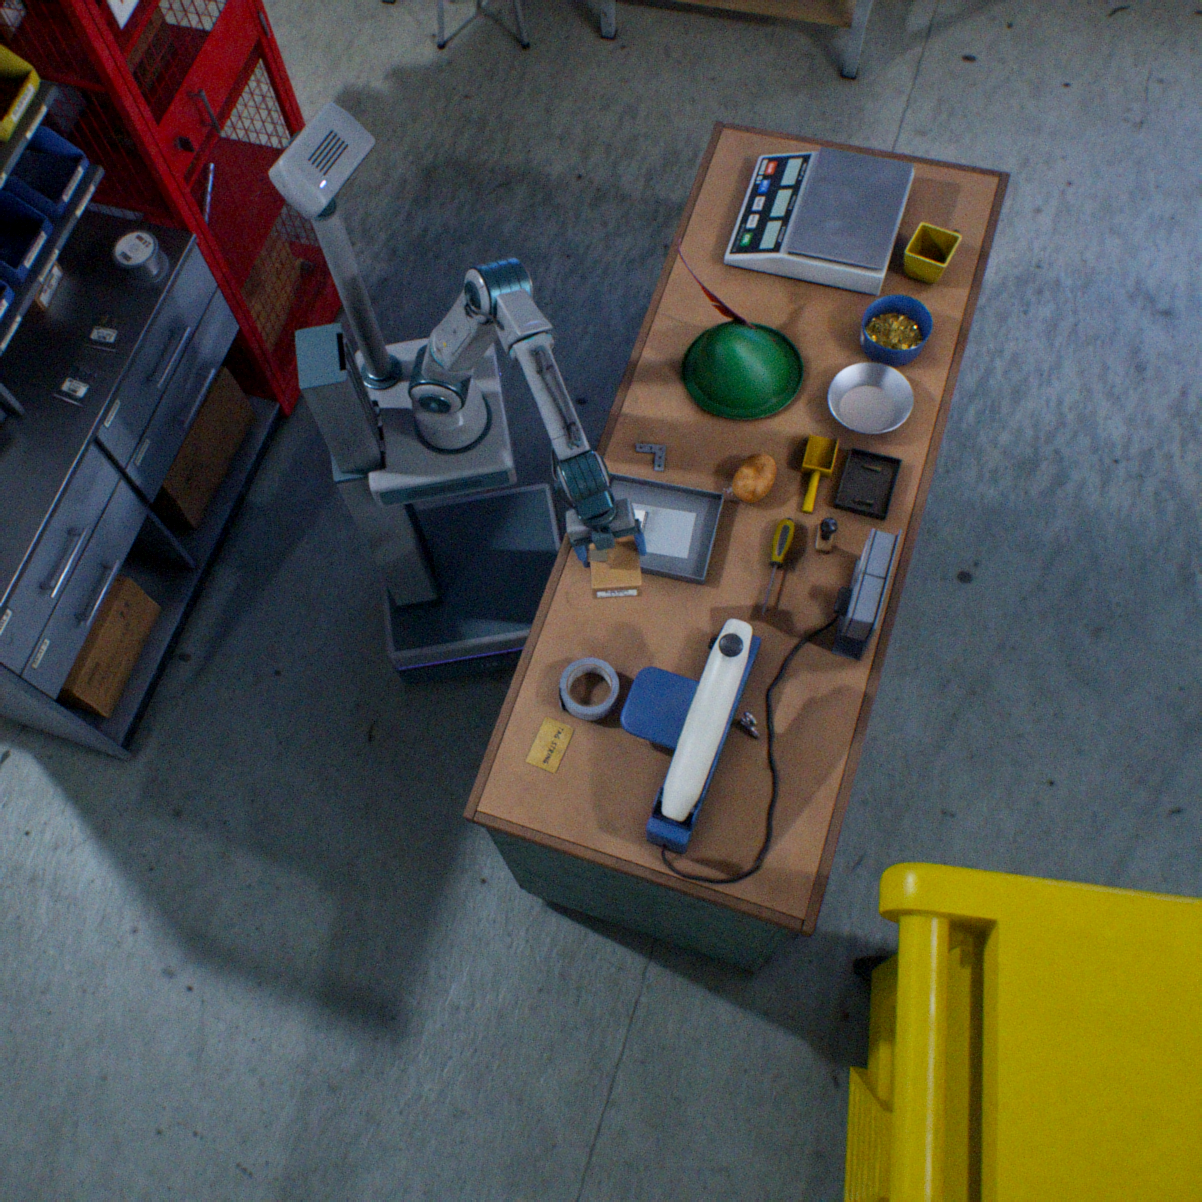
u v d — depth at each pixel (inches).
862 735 87.72
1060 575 128.82
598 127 159.94
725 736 86.52
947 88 154.94
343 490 102.29
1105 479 132.23
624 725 87.63
